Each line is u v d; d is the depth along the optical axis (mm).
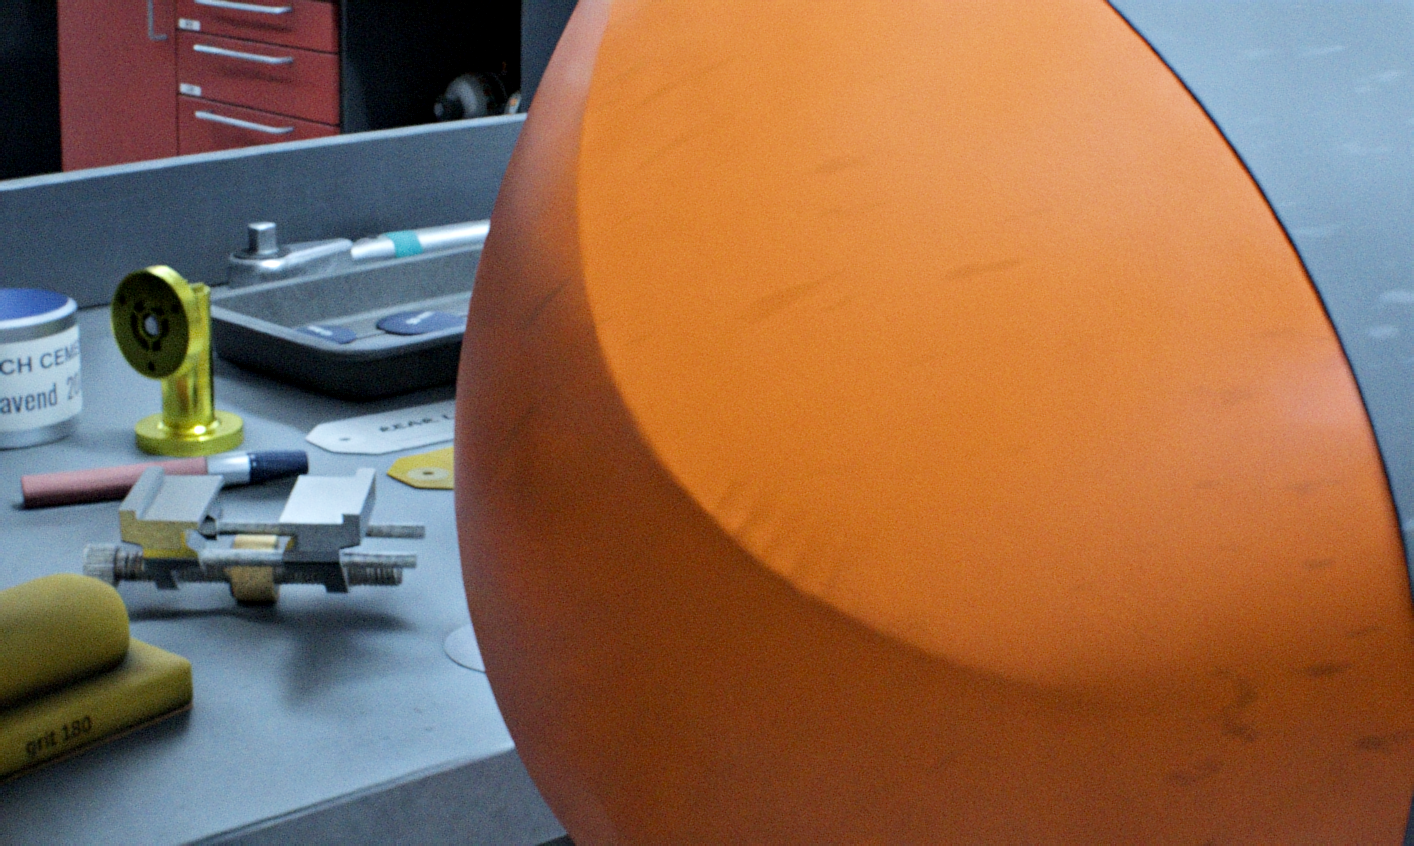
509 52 4510
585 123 305
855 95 282
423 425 1080
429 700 768
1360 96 270
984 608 255
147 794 689
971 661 255
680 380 272
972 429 258
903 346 263
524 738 303
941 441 258
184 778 701
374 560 832
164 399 1037
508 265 307
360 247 1359
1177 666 254
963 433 258
